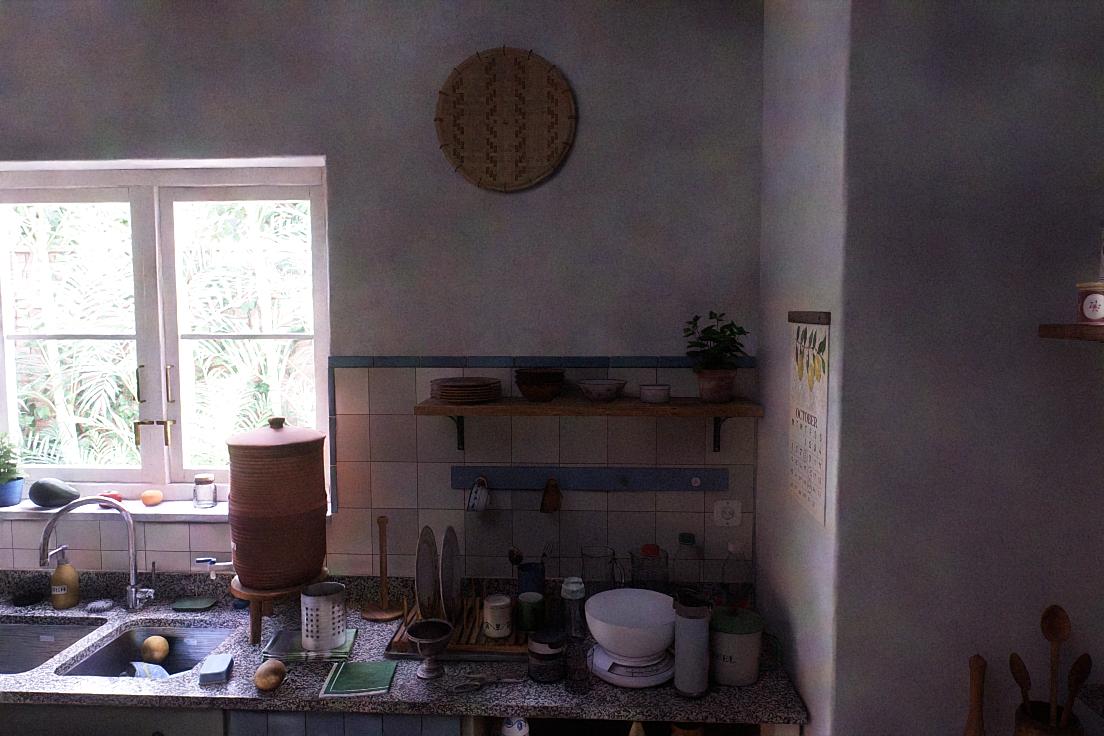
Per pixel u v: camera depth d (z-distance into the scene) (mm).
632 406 2040
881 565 1527
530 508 2308
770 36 2093
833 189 1538
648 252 2240
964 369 1491
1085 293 1287
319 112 2266
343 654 1956
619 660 1826
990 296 1478
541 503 2186
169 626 2223
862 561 1529
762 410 2015
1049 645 1519
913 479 1511
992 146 1458
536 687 1811
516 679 1850
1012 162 1458
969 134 1459
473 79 2215
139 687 1817
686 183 2219
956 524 1513
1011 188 1461
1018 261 1470
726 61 2188
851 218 1482
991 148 1458
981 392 1492
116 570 2394
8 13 2298
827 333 1564
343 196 2279
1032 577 1512
